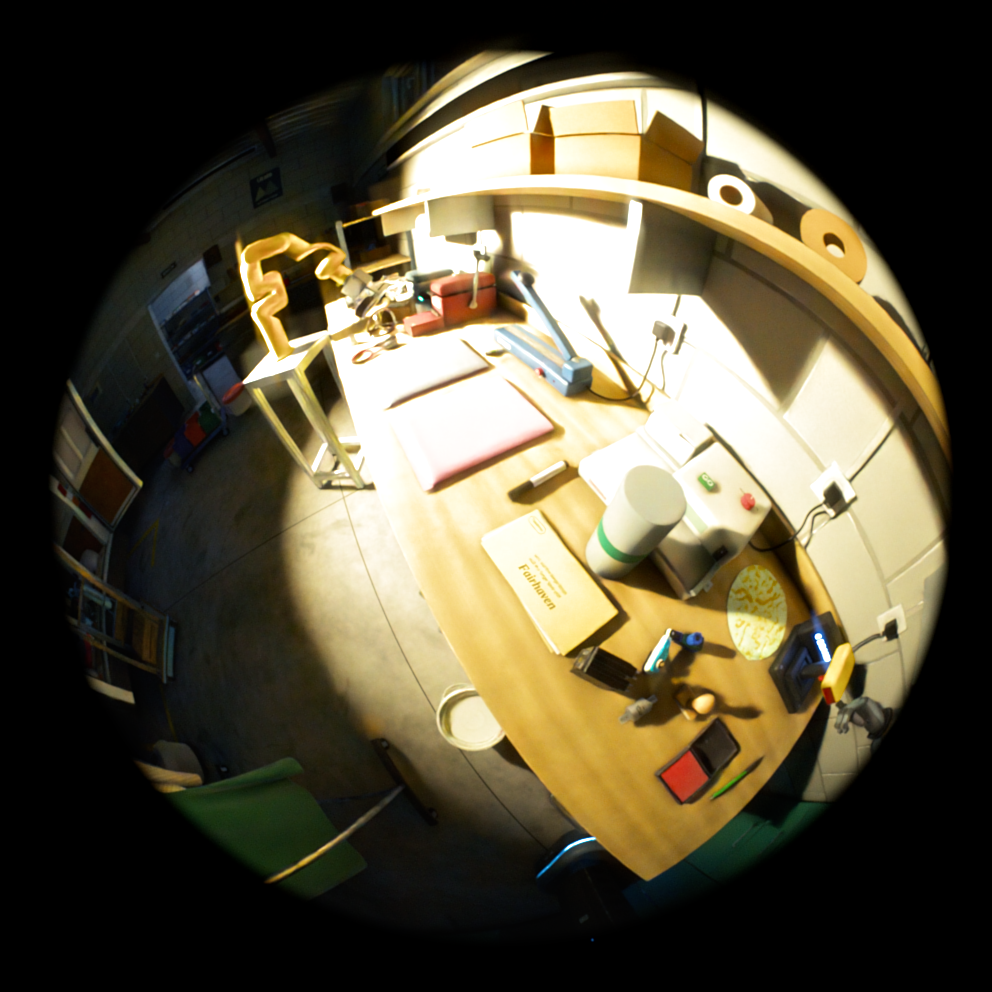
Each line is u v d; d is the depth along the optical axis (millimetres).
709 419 544
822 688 172
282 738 849
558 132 172
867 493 209
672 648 391
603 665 312
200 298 2465
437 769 882
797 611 380
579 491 556
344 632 1221
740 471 438
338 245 2464
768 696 300
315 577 1368
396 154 724
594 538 437
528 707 360
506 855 579
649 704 324
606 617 419
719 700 325
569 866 406
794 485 388
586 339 748
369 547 1467
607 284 583
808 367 263
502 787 835
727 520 386
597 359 754
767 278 238
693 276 338
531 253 724
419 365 773
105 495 653
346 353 890
